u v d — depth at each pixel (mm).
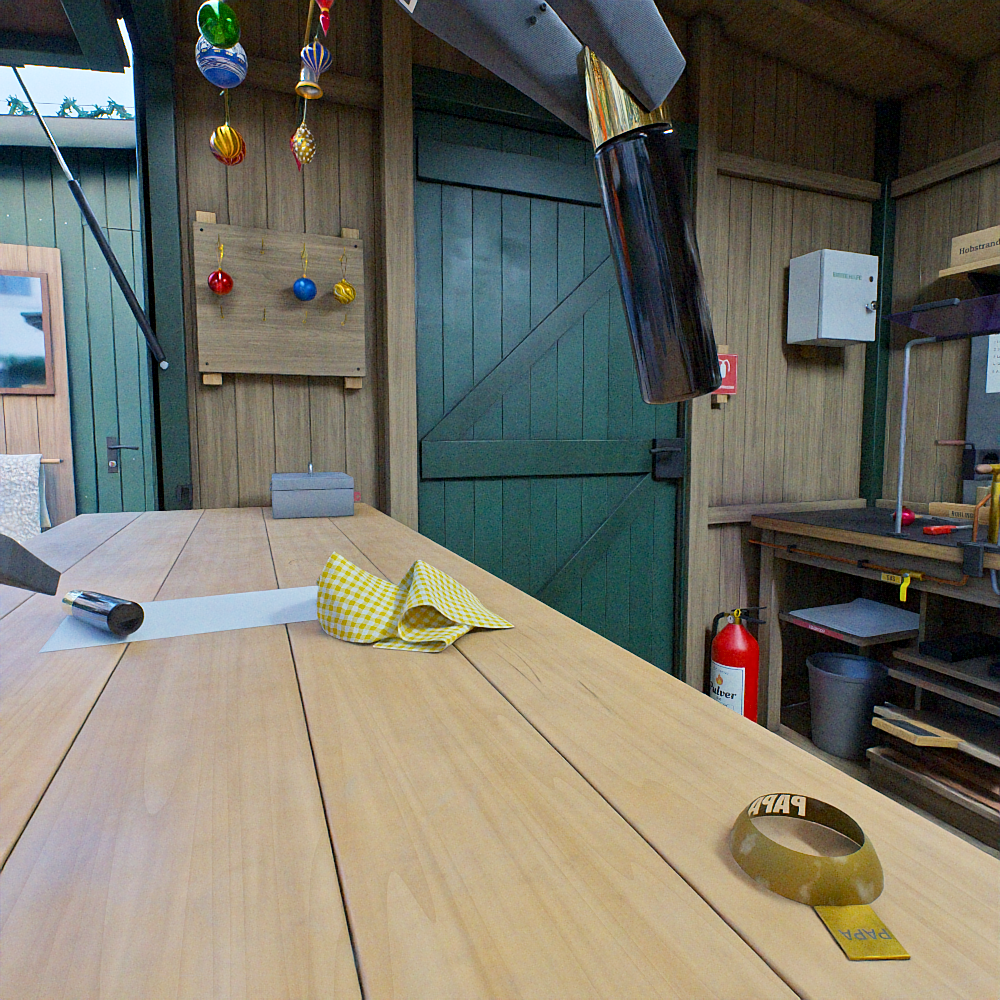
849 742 2108
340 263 1710
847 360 2491
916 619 2149
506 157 1890
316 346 1704
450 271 1878
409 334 1779
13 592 760
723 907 250
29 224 2732
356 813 314
